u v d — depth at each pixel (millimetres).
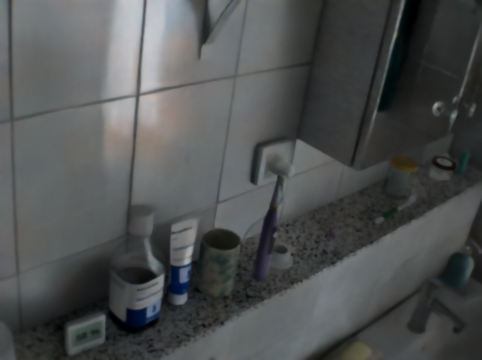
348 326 1497
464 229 1812
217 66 1017
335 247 1321
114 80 884
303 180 1361
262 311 1155
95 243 1003
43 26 765
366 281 1445
